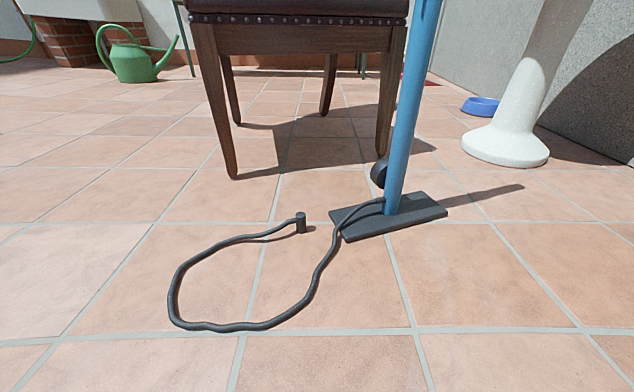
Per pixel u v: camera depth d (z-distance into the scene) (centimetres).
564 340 37.9
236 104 99.3
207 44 53.9
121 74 164.3
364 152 88.8
